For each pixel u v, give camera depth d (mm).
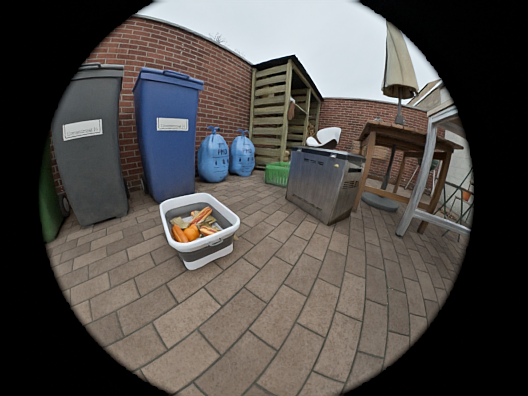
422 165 504
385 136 936
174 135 852
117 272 353
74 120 316
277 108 1835
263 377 164
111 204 625
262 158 2256
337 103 2746
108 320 187
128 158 1014
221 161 1501
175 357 178
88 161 455
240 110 1985
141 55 715
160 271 420
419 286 304
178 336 233
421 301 241
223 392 121
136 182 1137
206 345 227
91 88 323
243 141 1738
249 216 880
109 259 391
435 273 322
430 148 436
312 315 318
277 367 187
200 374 155
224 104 1718
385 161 2393
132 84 795
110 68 348
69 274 228
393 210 1022
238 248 601
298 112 2362
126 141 952
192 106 872
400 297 299
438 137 415
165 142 817
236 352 221
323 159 785
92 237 465
